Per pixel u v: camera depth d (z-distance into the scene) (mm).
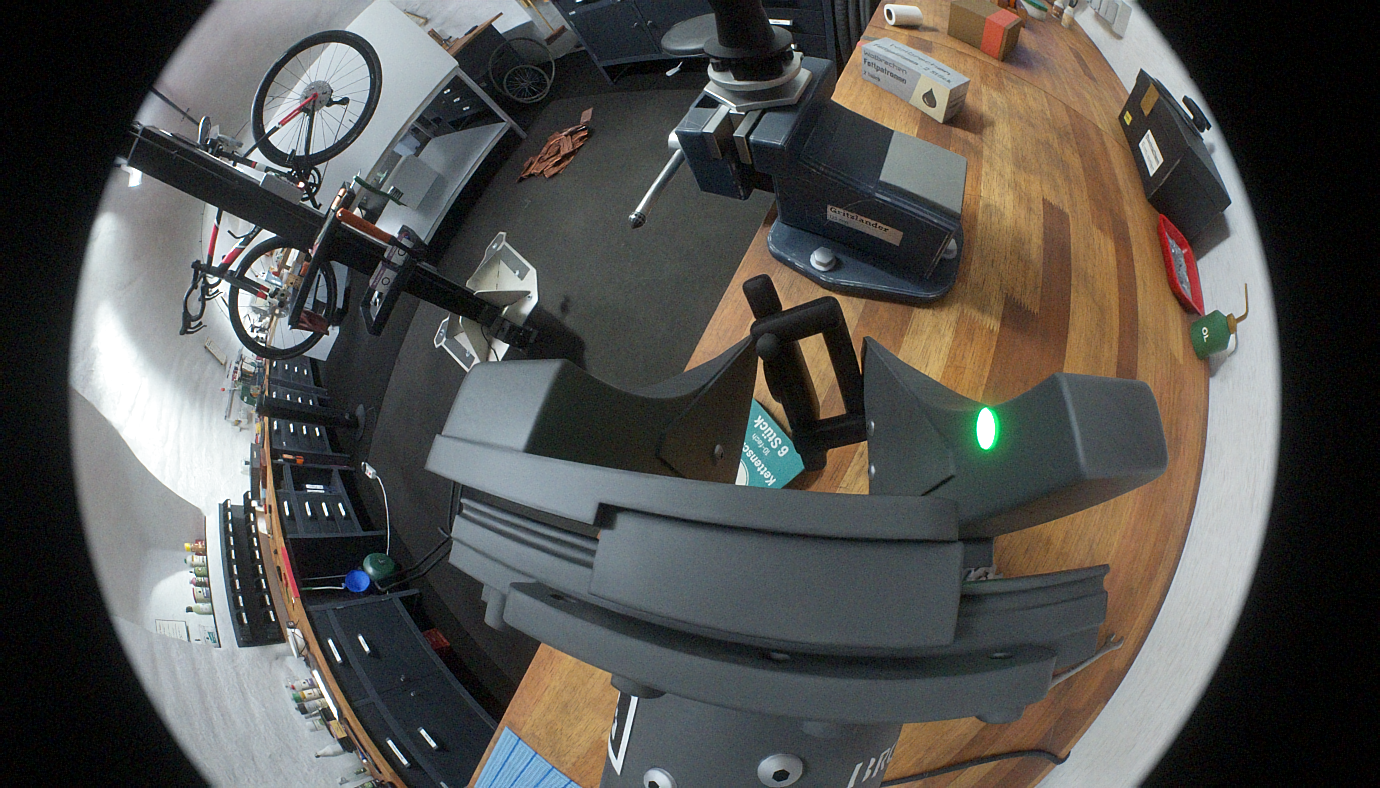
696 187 1337
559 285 1489
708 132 181
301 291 556
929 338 235
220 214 426
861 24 697
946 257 221
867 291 251
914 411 63
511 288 1592
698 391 81
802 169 198
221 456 1235
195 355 1214
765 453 251
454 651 1404
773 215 300
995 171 219
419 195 1934
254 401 1649
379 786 420
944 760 137
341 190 644
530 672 305
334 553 1386
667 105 1520
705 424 85
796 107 165
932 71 204
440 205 1784
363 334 2377
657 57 1397
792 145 171
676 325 1250
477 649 1345
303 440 1796
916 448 61
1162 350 108
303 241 641
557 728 280
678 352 1229
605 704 270
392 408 1899
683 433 72
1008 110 208
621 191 1478
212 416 1301
